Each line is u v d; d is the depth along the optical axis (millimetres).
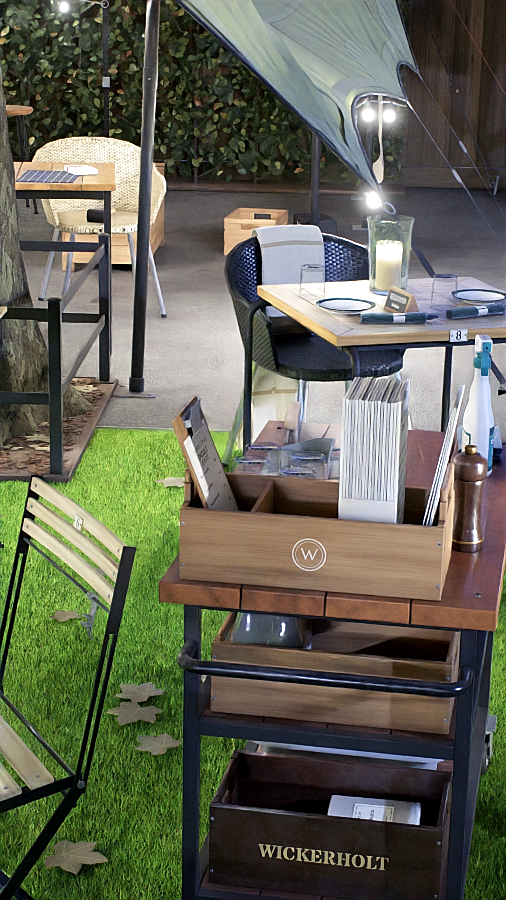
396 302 4901
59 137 12457
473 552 2953
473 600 2739
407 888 2962
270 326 5492
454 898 2903
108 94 12081
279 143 12331
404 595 2740
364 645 3077
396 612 2729
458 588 2788
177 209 11487
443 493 2713
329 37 8988
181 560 2794
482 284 5333
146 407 6710
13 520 5420
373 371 5556
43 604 4752
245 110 12287
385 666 2856
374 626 3064
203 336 7904
